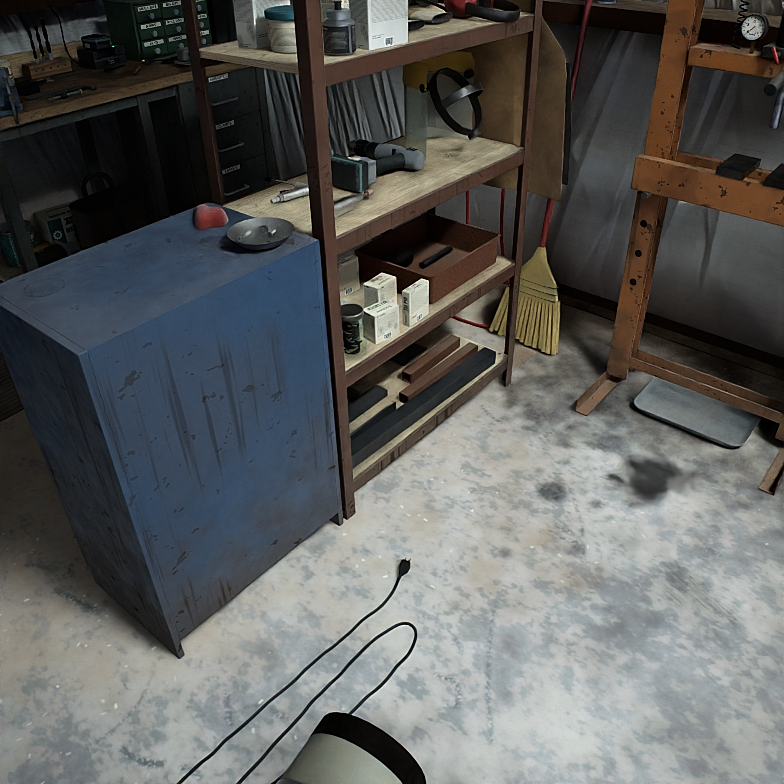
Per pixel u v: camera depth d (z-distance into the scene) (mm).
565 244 3116
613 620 1853
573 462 2351
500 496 2230
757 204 2027
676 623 1840
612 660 1757
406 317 2070
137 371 1363
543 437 2456
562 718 1637
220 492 1672
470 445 2428
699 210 2670
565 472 2313
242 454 1684
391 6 1560
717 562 2000
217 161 1806
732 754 1554
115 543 1651
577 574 1978
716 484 2254
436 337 2758
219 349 1508
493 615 1874
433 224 2511
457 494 2240
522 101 2218
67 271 1517
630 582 1951
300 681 1726
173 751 1583
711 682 1700
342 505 2135
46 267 1536
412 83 2035
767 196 1999
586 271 3123
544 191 2323
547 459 2365
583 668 1741
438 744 1593
